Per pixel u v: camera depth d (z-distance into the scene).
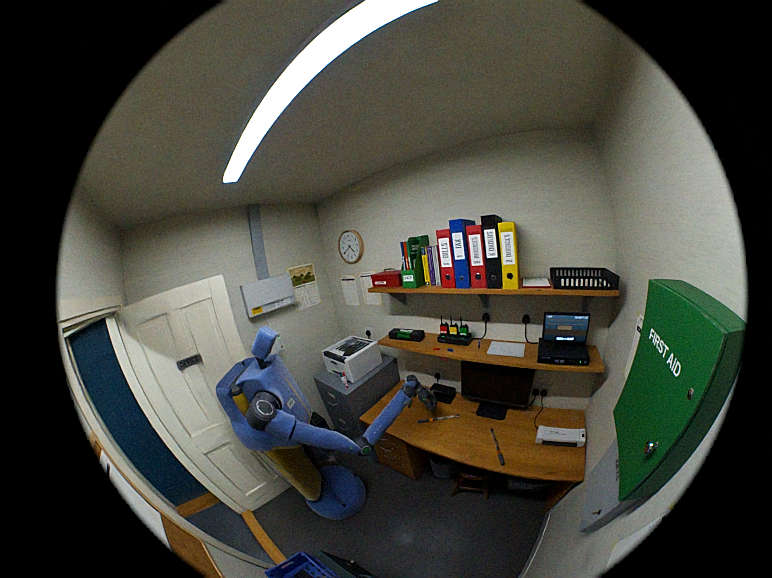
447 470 1.319
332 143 0.871
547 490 0.911
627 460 0.181
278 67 0.274
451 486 1.268
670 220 0.219
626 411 0.297
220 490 0.724
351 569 0.397
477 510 0.972
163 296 0.707
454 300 1.402
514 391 1.156
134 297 0.620
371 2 0.103
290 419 0.779
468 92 0.543
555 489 0.775
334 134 0.786
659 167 0.190
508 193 1.012
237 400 0.791
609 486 0.221
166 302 0.726
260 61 0.217
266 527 0.723
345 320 2.169
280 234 1.682
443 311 1.474
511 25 0.153
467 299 1.345
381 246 1.634
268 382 0.855
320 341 2.072
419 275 1.280
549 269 0.996
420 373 1.762
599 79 0.207
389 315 1.782
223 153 0.579
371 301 1.860
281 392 0.914
